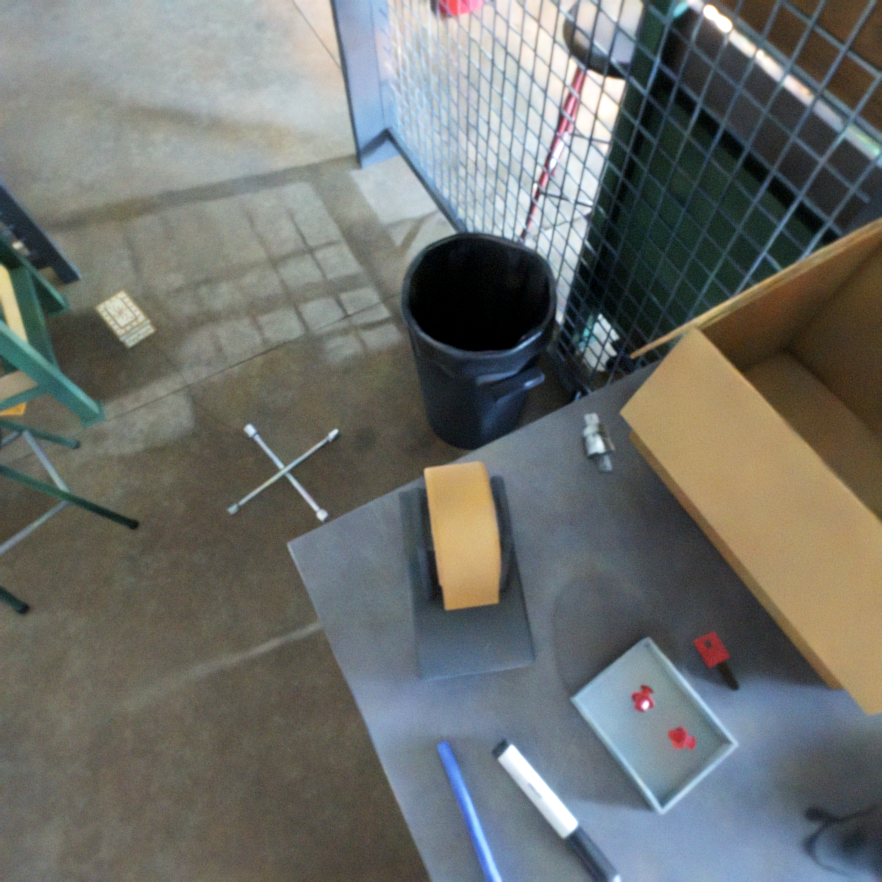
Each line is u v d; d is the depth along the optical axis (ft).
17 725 4.576
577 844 1.616
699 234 3.621
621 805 1.699
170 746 4.481
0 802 4.371
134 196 6.825
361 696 1.838
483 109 7.243
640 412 1.773
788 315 1.917
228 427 5.570
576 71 4.765
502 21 7.927
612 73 4.461
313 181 6.835
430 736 1.786
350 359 5.834
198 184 6.872
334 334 5.960
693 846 1.655
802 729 1.764
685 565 1.971
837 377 2.146
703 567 1.967
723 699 1.803
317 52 7.782
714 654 1.848
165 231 6.592
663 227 3.885
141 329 5.917
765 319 1.812
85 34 8.060
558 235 6.396
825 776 1.714
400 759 1.763
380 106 6.332
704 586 1.942
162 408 5.675
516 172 6.795
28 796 4.379
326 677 4.648
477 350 5.263
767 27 2.290
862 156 2.535
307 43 7.864
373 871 4.123
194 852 4.202
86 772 4.429
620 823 1.681
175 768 4.420
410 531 1.966
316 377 5.762
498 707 1.813
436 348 3.907
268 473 5.368
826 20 2.427
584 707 1.740
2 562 5.105
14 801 4.370
